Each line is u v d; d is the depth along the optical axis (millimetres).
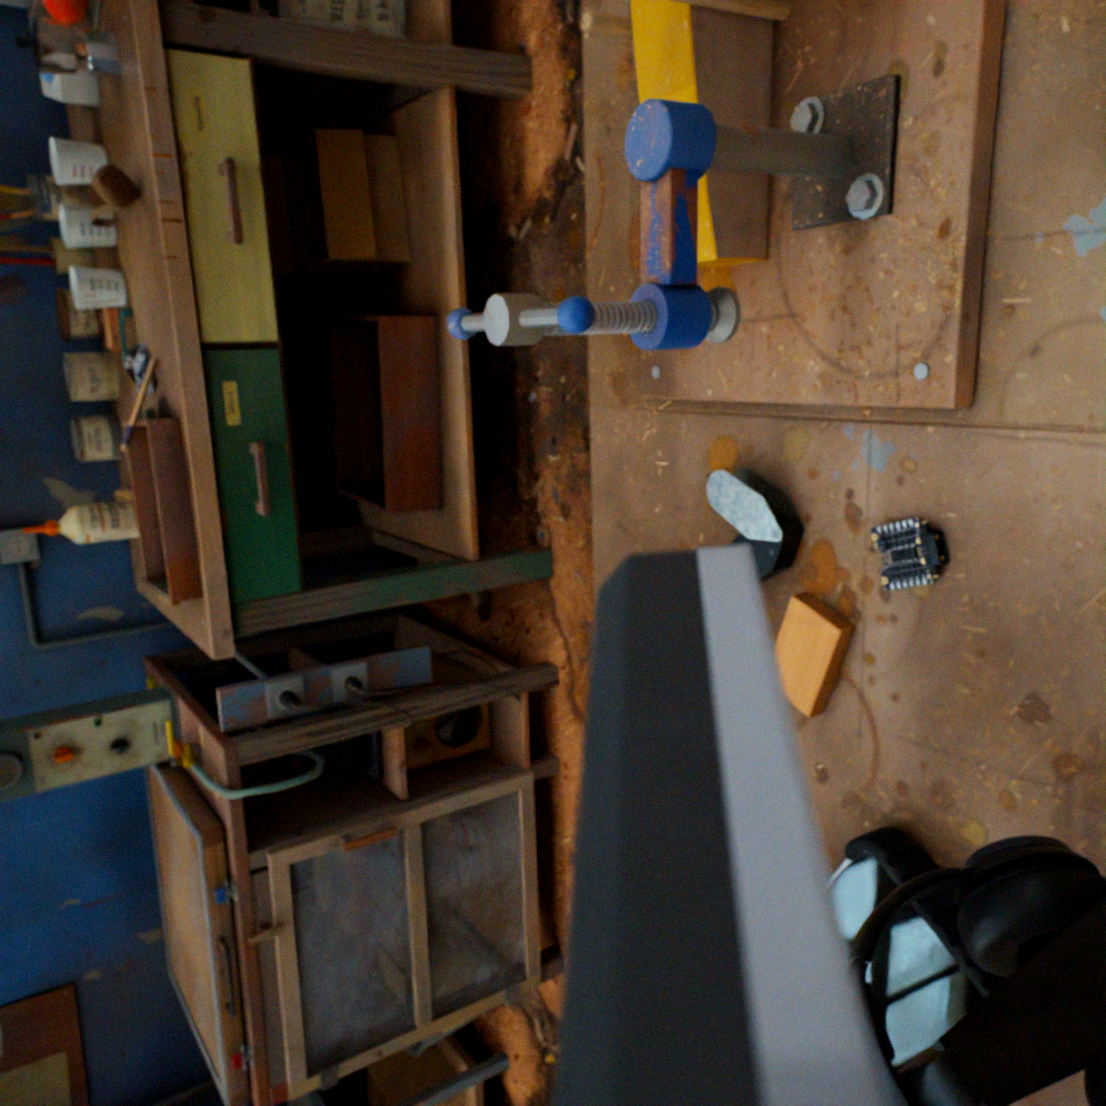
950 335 529
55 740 2247
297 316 2780
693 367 701
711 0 557
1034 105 495
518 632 2591
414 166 2270
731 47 585
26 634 2545
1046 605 525
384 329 2216
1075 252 488
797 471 657
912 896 440
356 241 2263
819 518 647
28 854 2640
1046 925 432
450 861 2736
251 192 1889
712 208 598
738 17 584
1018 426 526
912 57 526
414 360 2273
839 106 561
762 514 657
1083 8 471
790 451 659
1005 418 529
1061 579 516
